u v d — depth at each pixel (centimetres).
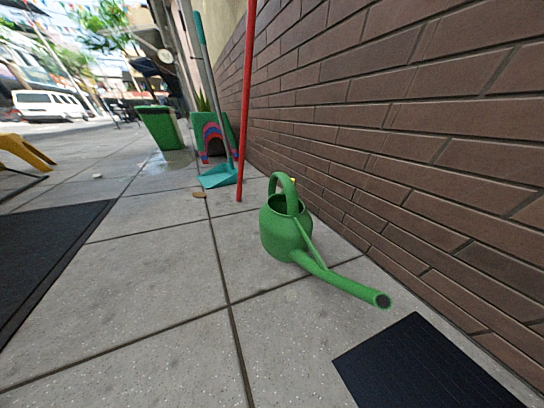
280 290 39.6
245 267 45.5
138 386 26.0
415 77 26.2
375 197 39.8
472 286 28.2
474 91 21.4
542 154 18.6
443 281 32.1
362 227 46.7
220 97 159.2
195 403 24.4
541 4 16.1
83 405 24.4
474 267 27.3
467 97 22.3
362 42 31.5
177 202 78.9
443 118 24.8
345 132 41.6
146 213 70.6
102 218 67.7
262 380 26.4
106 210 73.2
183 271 44.6
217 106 79.3
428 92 25.4
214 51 126.5
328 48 38.4
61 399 24.9
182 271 44.7
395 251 39.5
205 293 39.1
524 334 24.4
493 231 23.9
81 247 53.7
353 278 42.2
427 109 26.1
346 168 45.1
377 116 33.4
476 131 22.3
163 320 34.2
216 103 78.4
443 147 26.1
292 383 26.1
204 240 55.4
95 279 42.8
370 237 45.2
